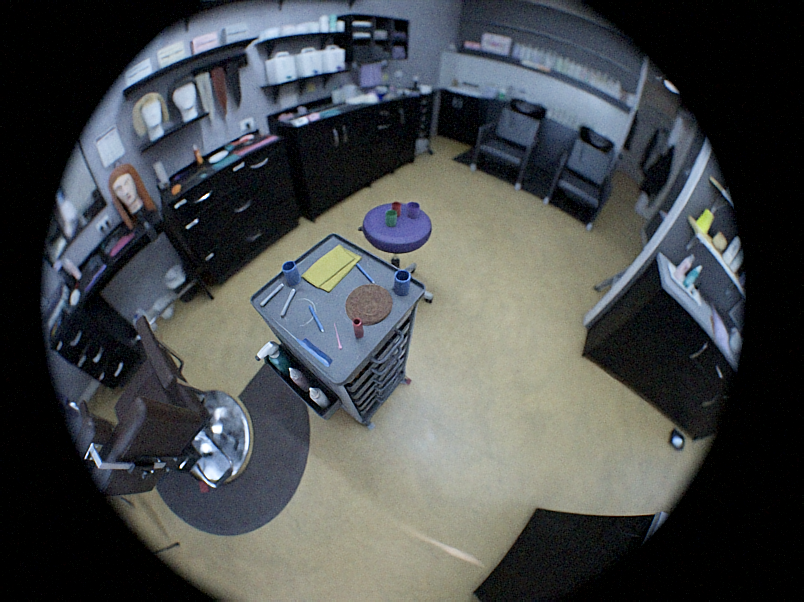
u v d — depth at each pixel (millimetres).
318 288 739
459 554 809
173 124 982
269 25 961
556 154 2854
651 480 823
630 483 870
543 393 1332
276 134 1481
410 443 1190
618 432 1113
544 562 518
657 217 2071
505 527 881
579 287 1835
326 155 1814
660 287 806
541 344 1529
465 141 3424
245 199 1502
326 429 1216
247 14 767
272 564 710
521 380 1388
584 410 1241
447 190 2554
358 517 944
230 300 1672
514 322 1629
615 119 1956
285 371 819
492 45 2257
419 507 984
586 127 2226
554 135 2677
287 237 2066
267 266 1869
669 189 1790
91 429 236
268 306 697
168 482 853
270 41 978
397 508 981
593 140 2039
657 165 2167
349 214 2251
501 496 994
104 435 277
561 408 1266
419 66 2385
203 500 854
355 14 1162
